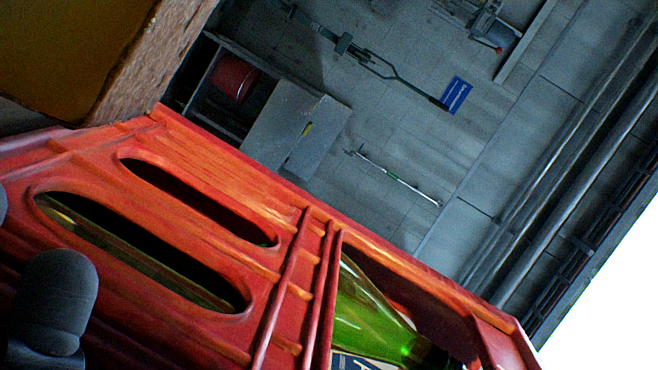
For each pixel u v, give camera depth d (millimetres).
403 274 485
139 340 236
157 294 252
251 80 3844
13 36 60
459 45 4229
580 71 4227
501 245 4476
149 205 323
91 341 198
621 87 4120
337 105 4307
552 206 4408
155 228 306
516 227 4447
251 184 453
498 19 4153
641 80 4222
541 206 4285
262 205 425
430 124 4336
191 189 418
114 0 59
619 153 4319
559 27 4180
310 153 4377
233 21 4261
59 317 91
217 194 399
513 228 4430
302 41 4267
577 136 4310
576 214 4412
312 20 3860
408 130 4350
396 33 4231
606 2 4138
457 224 4461
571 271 4296
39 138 308
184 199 420
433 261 4520
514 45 4214
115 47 60
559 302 4184
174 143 438
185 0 65
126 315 227
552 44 4202
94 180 316
